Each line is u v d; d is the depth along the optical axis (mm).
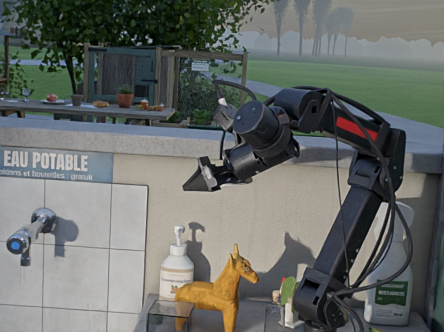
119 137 1601
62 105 6618
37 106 6394
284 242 1653
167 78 9758
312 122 1197
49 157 1634
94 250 1663
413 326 1576
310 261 1659
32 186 1642
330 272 1316
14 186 1643
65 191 1641
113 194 1639
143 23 12106
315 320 1342
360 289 1293
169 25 11728
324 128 1234
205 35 12230
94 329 1697
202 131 1725
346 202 1364
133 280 1673
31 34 11191
